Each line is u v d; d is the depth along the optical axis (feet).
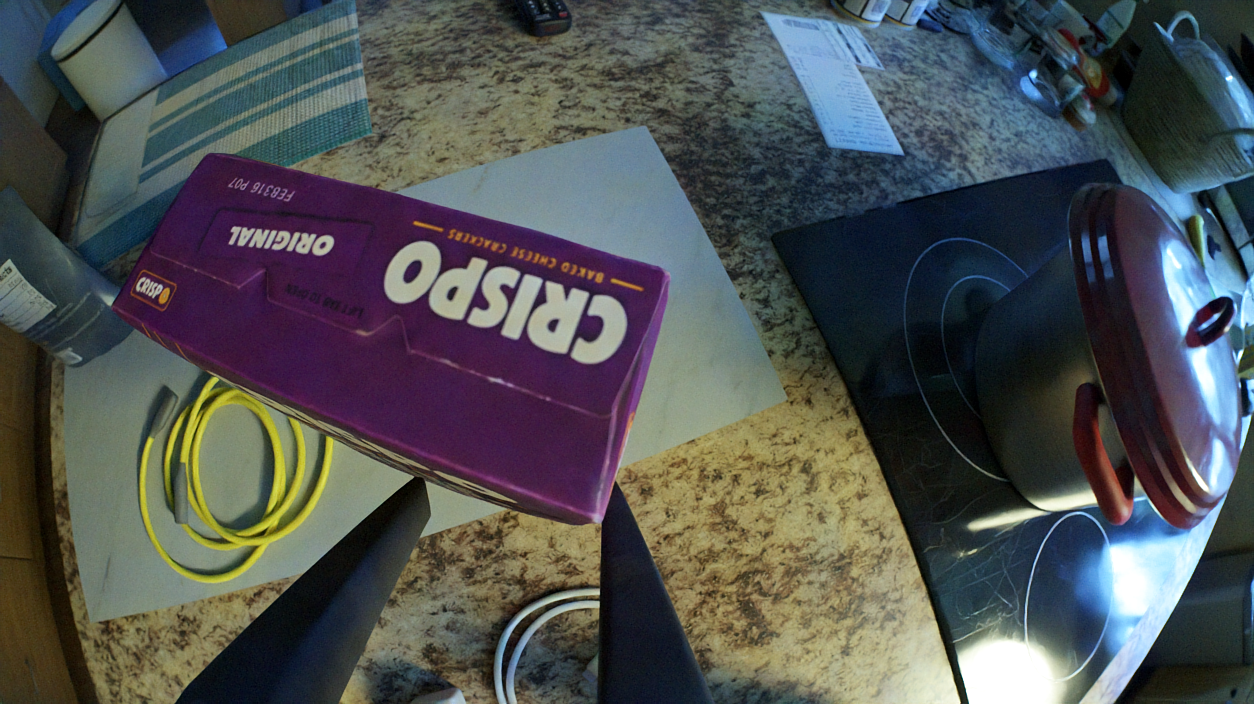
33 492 3.013
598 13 1.534
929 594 1.007
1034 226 1.440
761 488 1.060
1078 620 0.980
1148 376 0.593
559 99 1.365
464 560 0.952
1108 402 0.660
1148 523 1.104
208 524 0.872
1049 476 0.949
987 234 1.378
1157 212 0.740
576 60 1.432
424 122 1.297
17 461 2.753
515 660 0.884
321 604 0.358
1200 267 0.698
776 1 1.697
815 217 1.315
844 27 1.693
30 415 3.266
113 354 0.971
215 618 0.822
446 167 1.250
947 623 0.969
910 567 1.026
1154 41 1.483
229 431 0.964
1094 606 0.996
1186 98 1.378
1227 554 2.789
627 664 0.316
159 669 0.740
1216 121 1.224
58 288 0.707
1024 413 0.981
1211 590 2.553
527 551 0.972
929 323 1.229
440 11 1.485
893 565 1.025
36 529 2.882
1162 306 0.614
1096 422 0.679
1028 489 1.042
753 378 1.135
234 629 0.823
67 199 4.291
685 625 0.951
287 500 0.913
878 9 1.637
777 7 1.679
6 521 2.325
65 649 2.575
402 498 0.555
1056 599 1.000
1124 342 0.638
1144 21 2.545
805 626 0.967
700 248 1.232
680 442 1.072
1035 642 0.956
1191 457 0.539
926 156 1.479
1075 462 0.852
